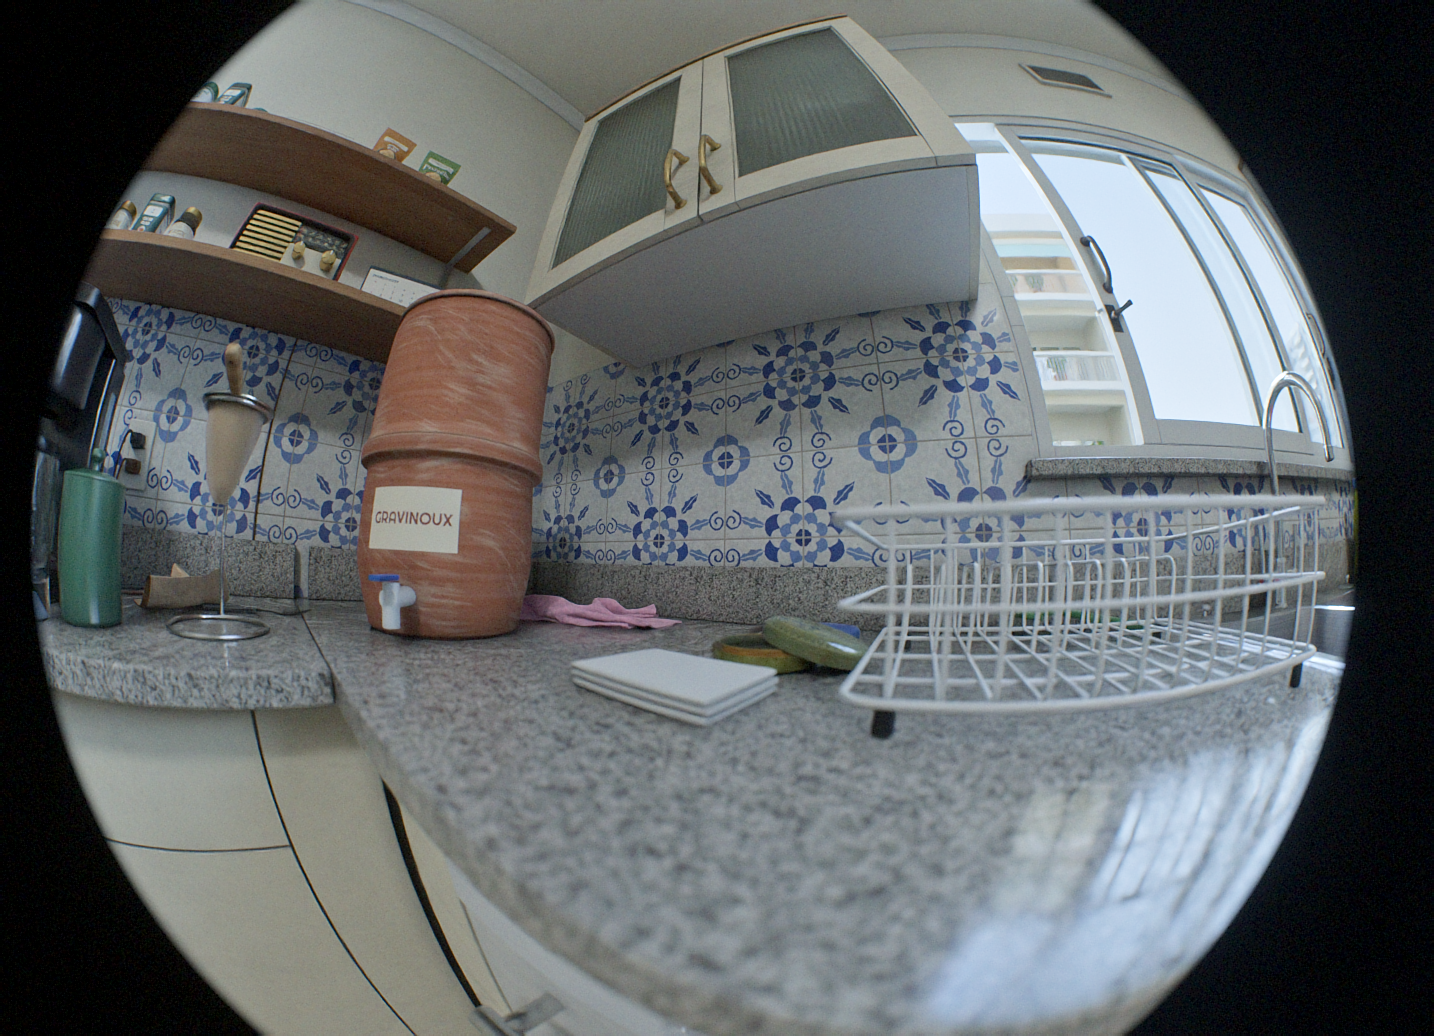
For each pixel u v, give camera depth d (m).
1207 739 0.061
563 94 0.875
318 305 0.410
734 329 0.739
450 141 0.644
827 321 0.677
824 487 0.663
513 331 0.445
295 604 0.446
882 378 0.620
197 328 0.260
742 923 0.071
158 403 0.216
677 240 0.494
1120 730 0.118
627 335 0.766
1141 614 0.341
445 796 0.115
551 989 0.130
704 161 0.398
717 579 0.729
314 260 0.380
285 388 0.473
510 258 0.917
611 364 0.962
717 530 0.763
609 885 0.085
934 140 0.272
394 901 0.220
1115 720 0.131
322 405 0.551
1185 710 0.097
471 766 0.143
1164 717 0.105
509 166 0.842
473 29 0.433
